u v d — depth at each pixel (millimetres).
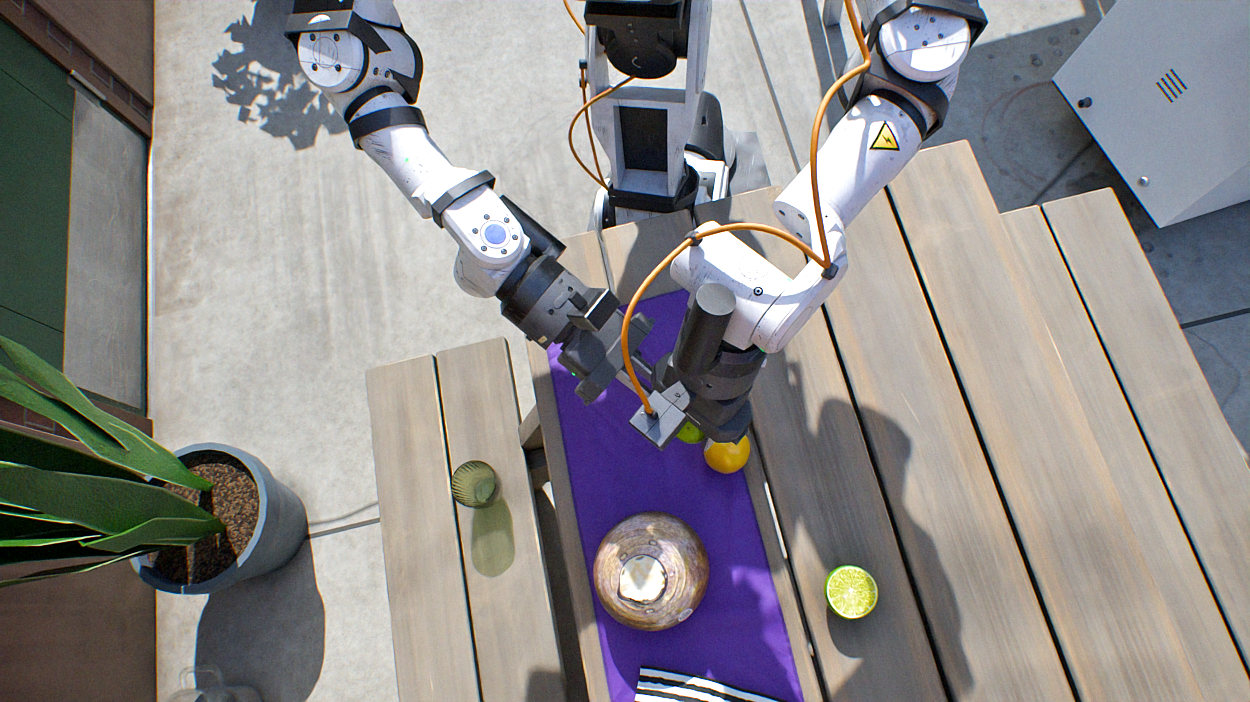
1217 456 1316
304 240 2141
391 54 854
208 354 2057
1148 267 1434
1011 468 1035
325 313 2061
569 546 1060
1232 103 1543
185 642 1819
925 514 1027
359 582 1823
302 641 1793
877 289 1135
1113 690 940
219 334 2073
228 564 1623
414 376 1511
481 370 1501
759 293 656
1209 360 1792
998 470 1037
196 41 2414
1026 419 1054
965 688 957
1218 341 1803
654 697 967
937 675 966
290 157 2235
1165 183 1720
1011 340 1091
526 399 1928
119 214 2090
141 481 1586
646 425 746
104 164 2078
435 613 1363
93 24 2147
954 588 995
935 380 1083
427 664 1336
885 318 1119
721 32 2225
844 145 679
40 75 1918
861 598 961
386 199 2156
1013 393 1067
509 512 1407
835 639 989
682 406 753
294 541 1809
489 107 2221
